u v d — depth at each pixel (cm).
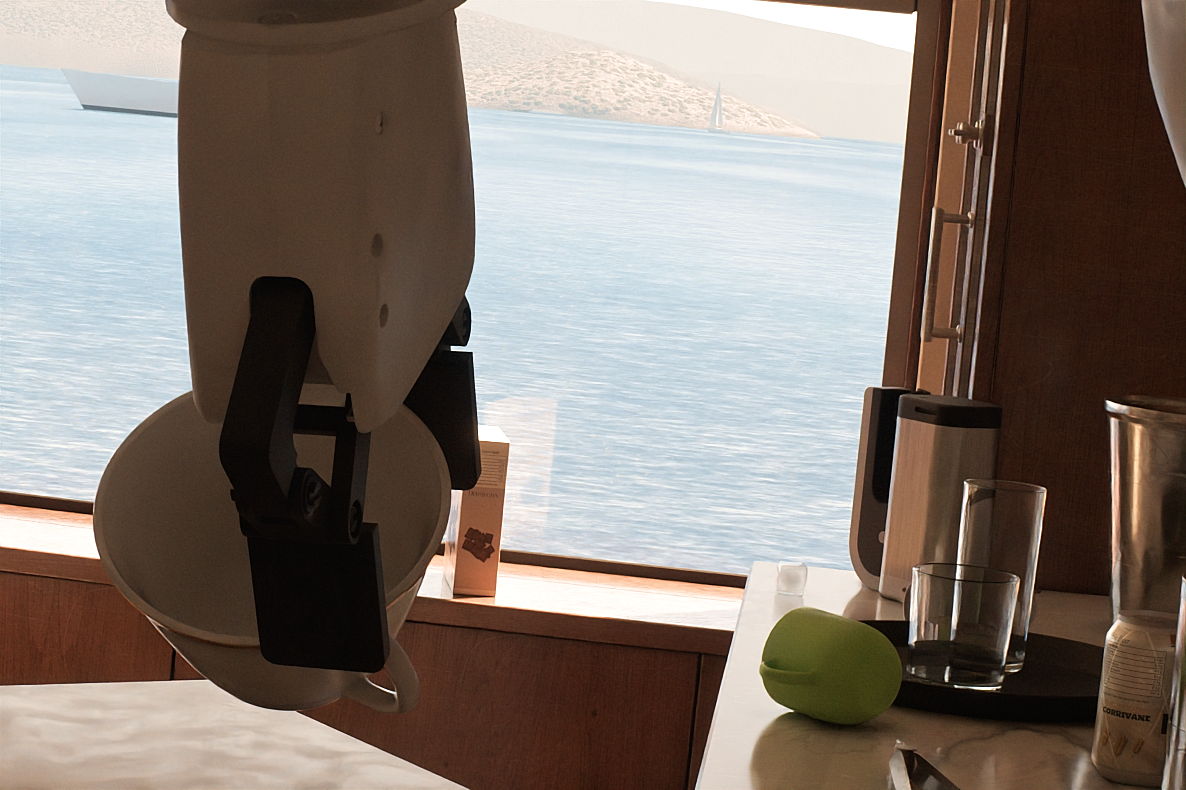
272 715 224.3
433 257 70.1
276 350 65.7
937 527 261.3
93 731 213.0
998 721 212.6
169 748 209.9
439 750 373.9
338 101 64.9
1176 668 181.0
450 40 70.7
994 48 312.9
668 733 369.0
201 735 215.1
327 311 66.4
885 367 388.9
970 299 314.2
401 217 67.4
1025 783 192.0
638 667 369.3
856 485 274.0
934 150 382.9
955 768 195.3
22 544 383.9
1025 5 280.0
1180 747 179.2
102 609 380.5
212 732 216.5
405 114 67.1
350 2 66.0
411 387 70.0
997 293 281.3
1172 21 26.1
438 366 76.9
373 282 66.4
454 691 373.3
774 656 208.2
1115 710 193.5
